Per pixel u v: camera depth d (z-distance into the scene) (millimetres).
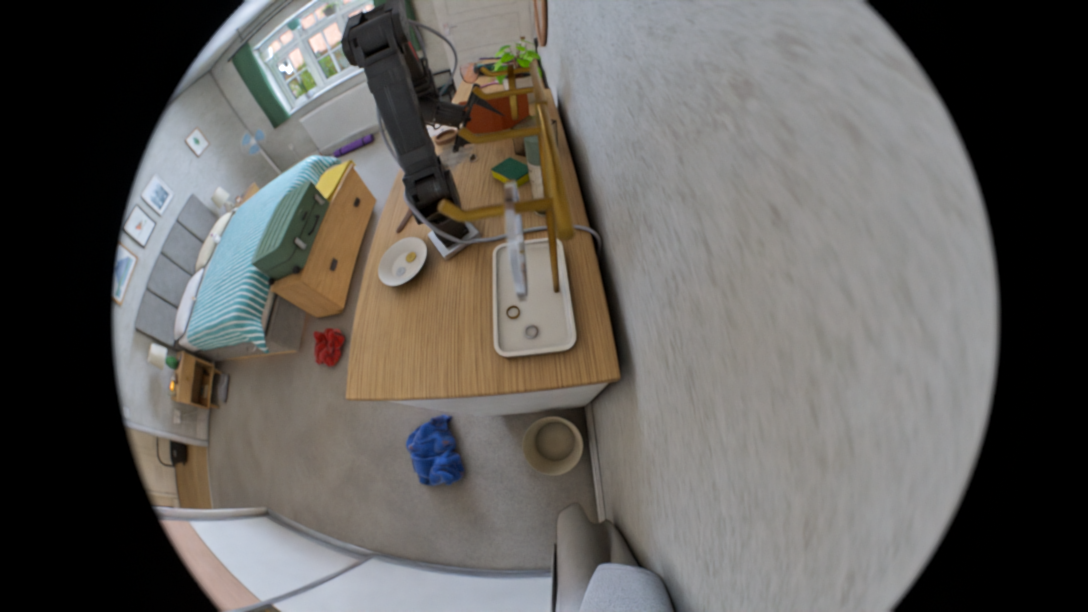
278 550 546
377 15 157
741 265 127
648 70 162
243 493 878
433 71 1929
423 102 404
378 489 1039
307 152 2213
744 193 110
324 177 1340
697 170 148
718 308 157
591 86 341
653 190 227
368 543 908
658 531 282
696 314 188
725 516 139
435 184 358
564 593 313
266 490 937
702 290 175
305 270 1045
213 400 1165
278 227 895
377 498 1019
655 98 170
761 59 60
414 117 271
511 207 104
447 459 1026
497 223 491
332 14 728
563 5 345
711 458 169
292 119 1676
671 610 168
